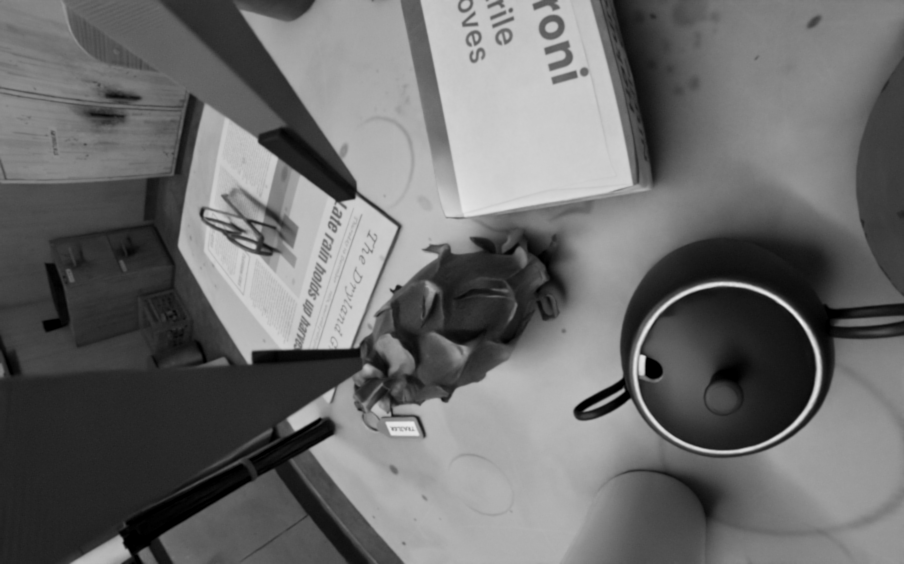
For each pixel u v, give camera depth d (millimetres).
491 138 175
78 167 1632
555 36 146
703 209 180
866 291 144
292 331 406
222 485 309
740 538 199
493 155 177
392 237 297
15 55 1229
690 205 183
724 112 161
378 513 410
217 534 1550
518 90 162
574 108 151
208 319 2314
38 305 2252
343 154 312
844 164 138
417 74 188
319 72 306
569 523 271
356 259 325
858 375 151
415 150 272
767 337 119
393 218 298
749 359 123
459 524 340
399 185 287
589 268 224
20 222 1886
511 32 156
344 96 297
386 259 309
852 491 162
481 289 202
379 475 389
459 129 183
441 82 182
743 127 158
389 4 252
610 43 135
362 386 210
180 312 2611
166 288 2550
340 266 338
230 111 53
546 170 165
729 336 126
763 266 127
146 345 2547
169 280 2524
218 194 441
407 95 264
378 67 272
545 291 243
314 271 361
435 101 186
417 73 188
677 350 140
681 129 175
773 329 118
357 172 307
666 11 162
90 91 1453
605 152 149
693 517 192
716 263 136
